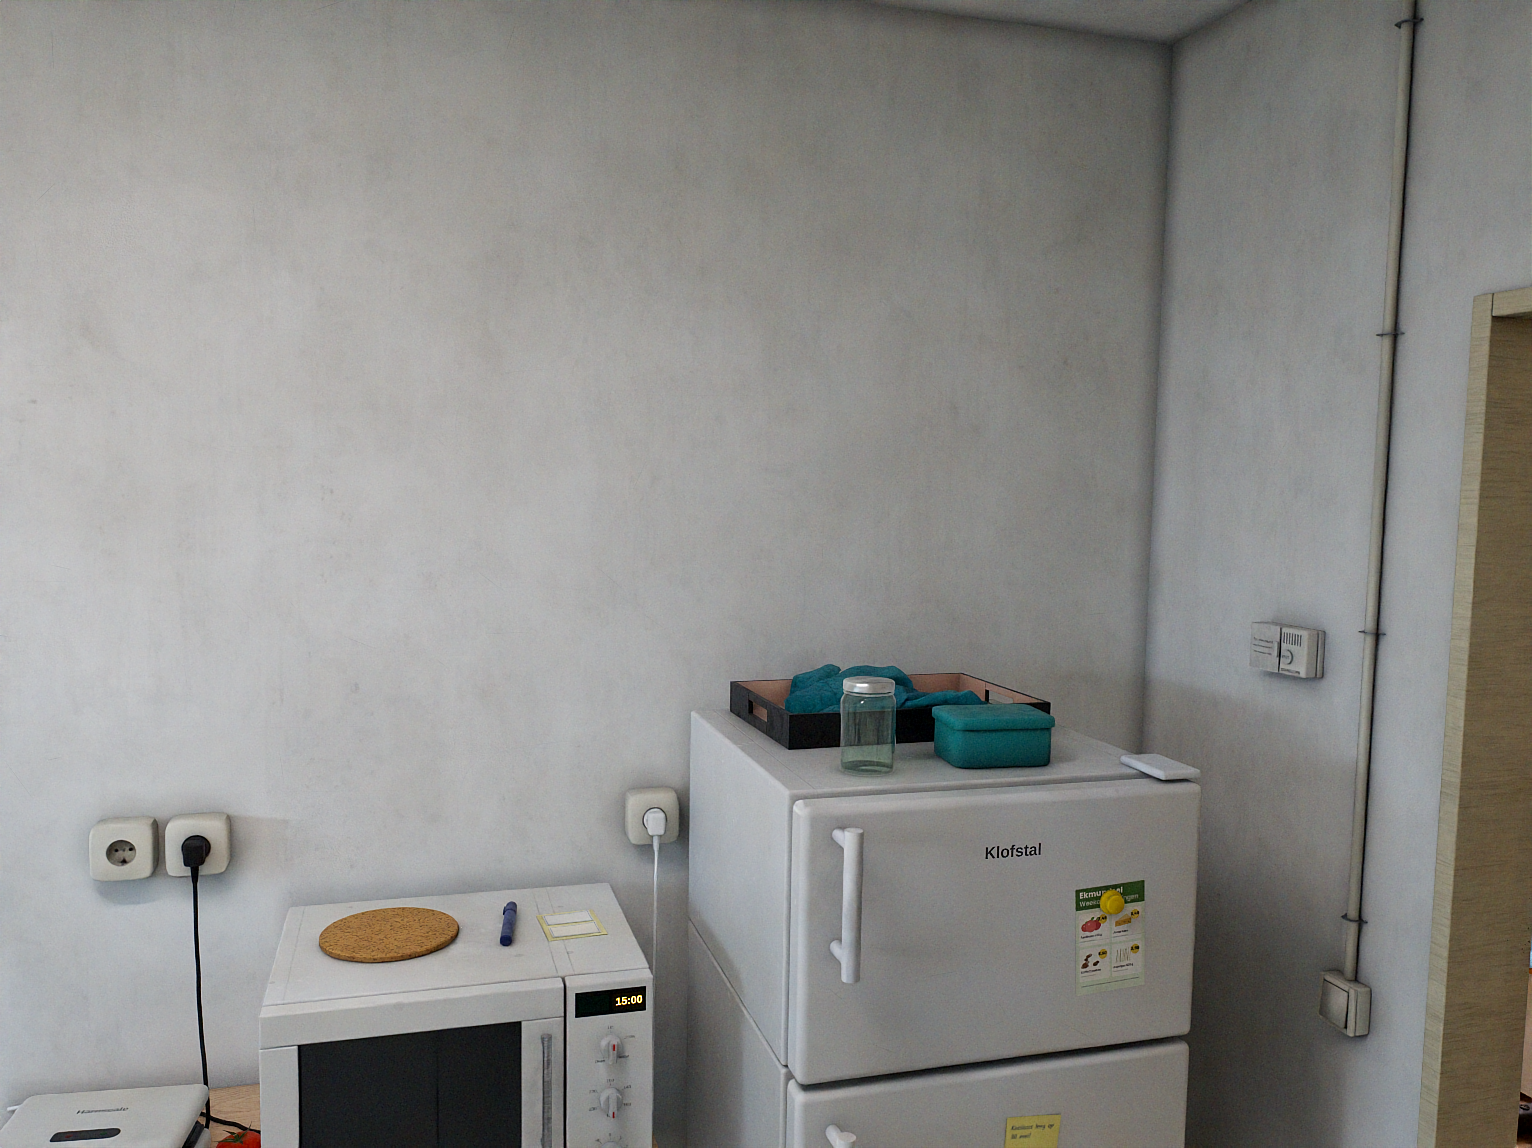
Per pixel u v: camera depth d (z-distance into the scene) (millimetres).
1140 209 2199
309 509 1844
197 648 1817
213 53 1753
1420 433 1660
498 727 1954
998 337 2142
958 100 2082
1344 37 1789
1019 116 2116
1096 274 2185
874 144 2046
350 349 1841
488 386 1903
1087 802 1531
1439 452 1630
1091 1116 1574
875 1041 1476
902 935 1474
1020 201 2131
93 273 1734
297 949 1682
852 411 2077
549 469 1941
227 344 1792
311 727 1872
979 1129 1528
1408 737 1684
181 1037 1858
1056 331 2173
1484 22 1557
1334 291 1812
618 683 2003
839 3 2008
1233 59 2029
